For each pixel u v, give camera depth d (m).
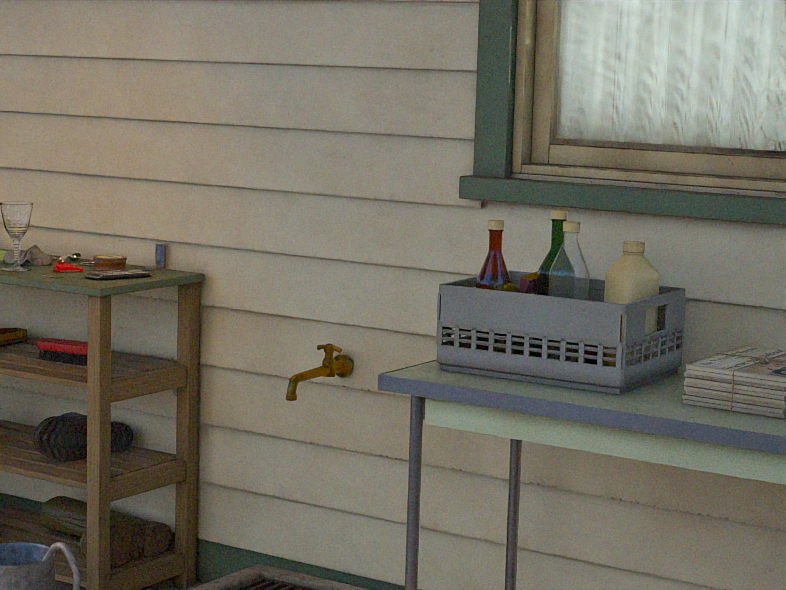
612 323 3.131
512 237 3.734
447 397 3.195
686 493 3.561
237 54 4.093
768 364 3.098
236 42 4.095
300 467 4.122
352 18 3.910
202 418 4.270
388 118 3.875
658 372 3.279
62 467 4.150
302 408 4.100
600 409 3.020
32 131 4.505
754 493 3.480
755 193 3.430
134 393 4.061
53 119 4.463
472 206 3.773
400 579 3.984
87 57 4.377
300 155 4.028
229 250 4.183
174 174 4.240
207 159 4.182
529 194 3.653
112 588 4.066
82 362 4.207
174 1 4.199
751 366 3.073
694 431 2.924
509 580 3.690
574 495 3.719
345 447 4.033
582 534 3.709
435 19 3.788
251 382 4.184
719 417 2.975
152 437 4.378
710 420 2.948
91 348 3.949
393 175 3.886
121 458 4.253
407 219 3.883
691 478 3.555
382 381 3.273
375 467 4.003
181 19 4.187
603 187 3.555
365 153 3.927
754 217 3.379
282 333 4.114
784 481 2.893
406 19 3.830
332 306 4.016
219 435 4.258
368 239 3.942
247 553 4.245
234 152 4.136
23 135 4.523
